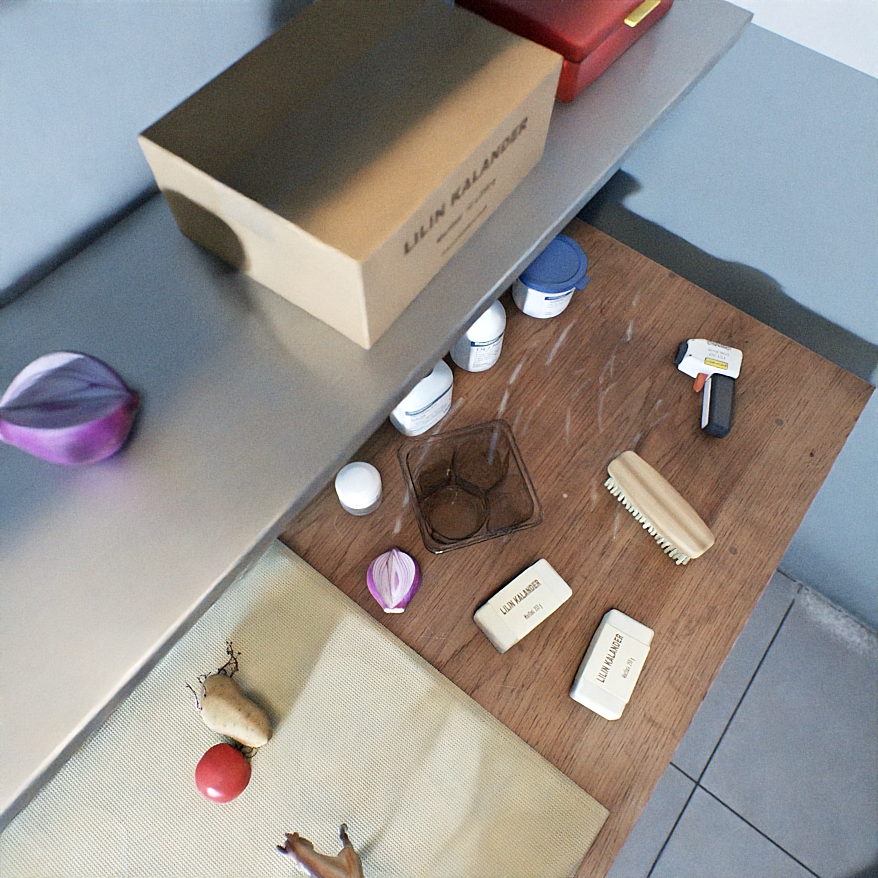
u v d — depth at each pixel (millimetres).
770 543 913
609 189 1206
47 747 356
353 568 877
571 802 761
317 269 424
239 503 421
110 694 369
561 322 1067
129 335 475
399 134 440
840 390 1027
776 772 1551
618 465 907
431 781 766
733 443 980
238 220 438
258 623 838
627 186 1176
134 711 788
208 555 406
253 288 497
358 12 497
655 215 1183
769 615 1714
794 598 1734
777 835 1494
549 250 1018
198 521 415
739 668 1653
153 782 756
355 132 440
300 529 899
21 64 400
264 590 856
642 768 783
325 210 408
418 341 481
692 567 894
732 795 1526
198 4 472
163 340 474
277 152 429
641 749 792
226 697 744
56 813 739
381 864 729
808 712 1612
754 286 1161
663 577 886
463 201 472
